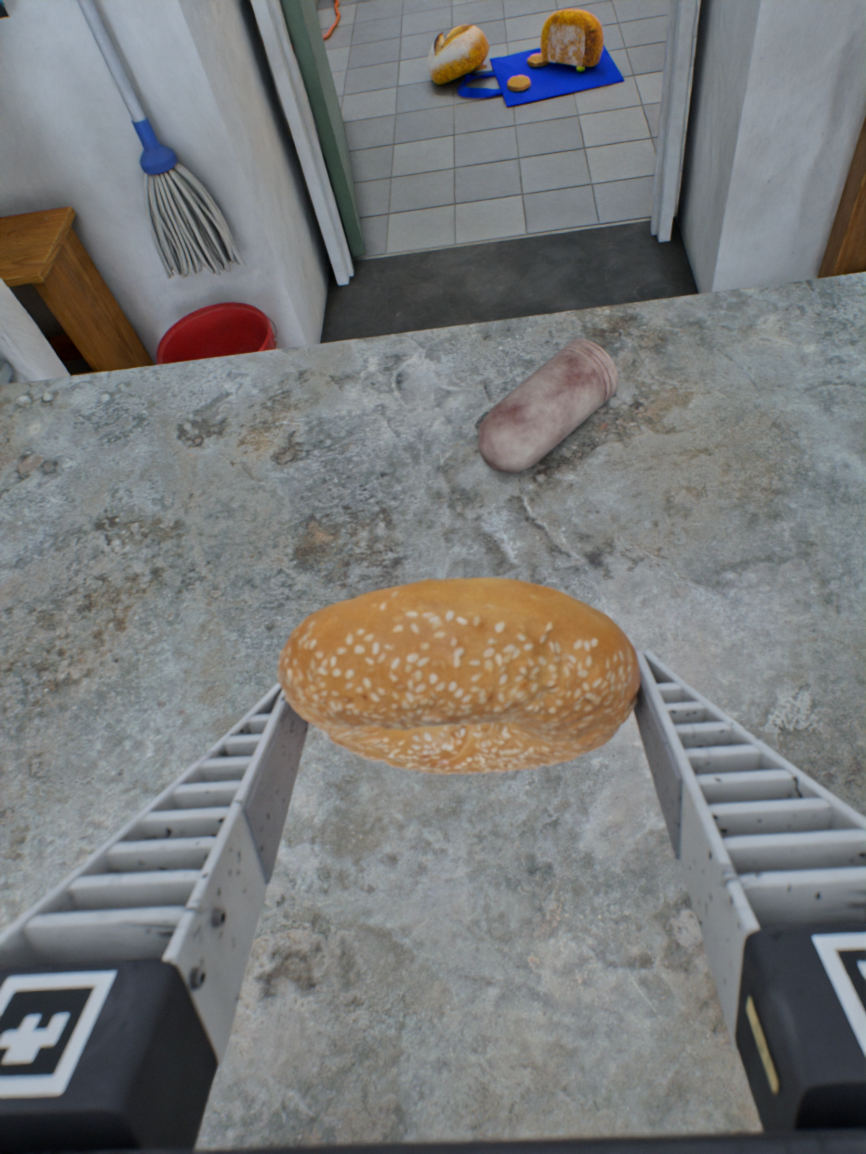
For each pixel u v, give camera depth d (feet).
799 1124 0.327
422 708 0.502
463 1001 1.348
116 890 0.459
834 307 2.165
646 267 6.404
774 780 0.477
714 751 0.507
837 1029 0.330
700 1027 1.275
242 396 2.339
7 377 4.001
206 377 2.416
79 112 4.667
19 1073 0.354
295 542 1.987
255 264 5.533
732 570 1.745
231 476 2.156
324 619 0.529
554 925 1.393
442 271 6.799
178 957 0.403
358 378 2.304
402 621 0.492
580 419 1.971
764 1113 0.372
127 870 0.490
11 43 4.358
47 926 0.433
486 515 1.941
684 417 2.022
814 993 0.344
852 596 1.665
